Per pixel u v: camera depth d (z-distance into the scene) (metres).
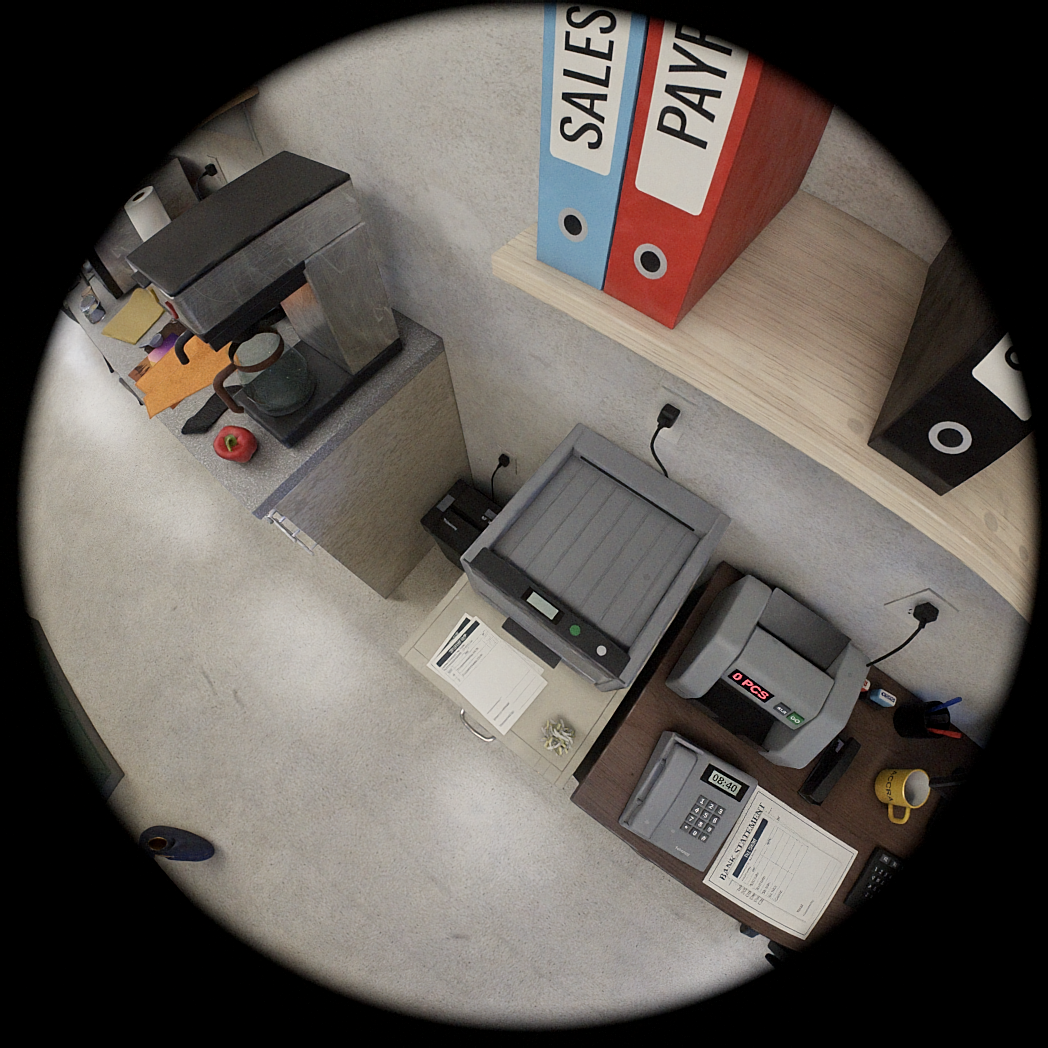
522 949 1.269
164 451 1.996
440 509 1.469
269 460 0.937
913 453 0.251
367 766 1.493
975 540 0.246
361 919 1.291
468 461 1.622
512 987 1.214
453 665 0.954
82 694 1.531
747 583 0.833
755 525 0.864
